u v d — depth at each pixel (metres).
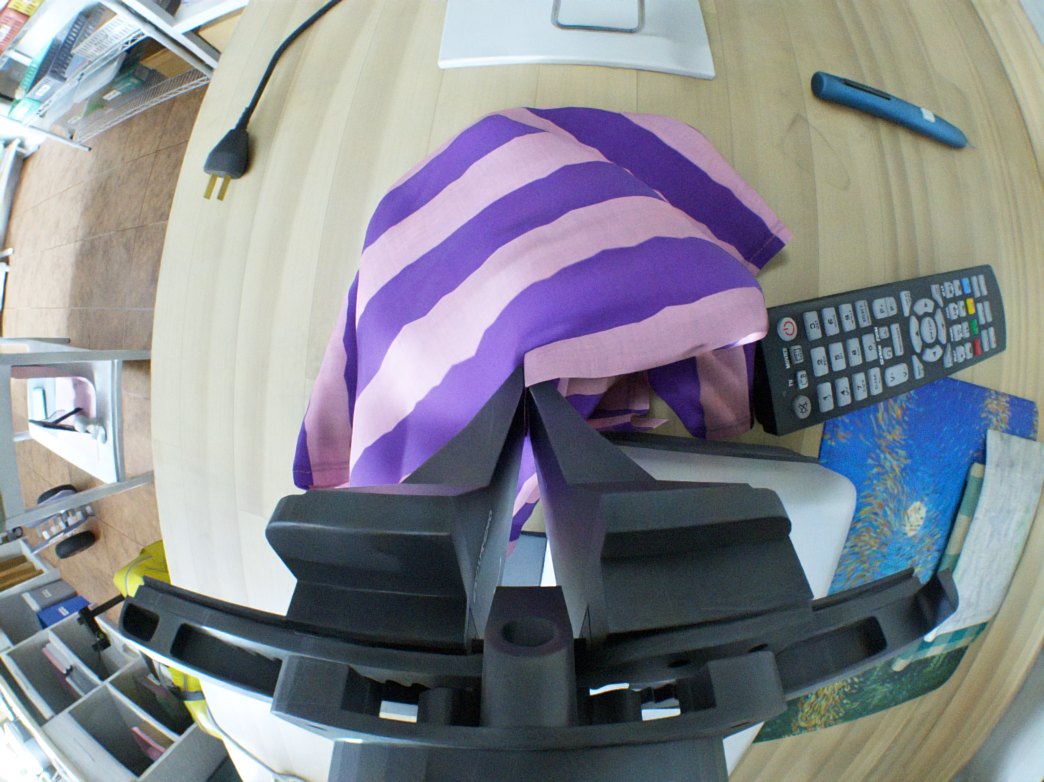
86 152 1.190
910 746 0.178
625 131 0.161
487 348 0.124
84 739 0.588
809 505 0.114
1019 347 0.151
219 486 0.216
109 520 1.285
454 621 0.055
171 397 0.217
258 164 0.199
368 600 0.057
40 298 1.282
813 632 0.052
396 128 0.190
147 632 0.058
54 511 0.666
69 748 0.498
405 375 0.147
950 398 0.163
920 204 0.159
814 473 0.121
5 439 0.512
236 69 0.197
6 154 1.021
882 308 0.145
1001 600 0.148
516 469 0.109
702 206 0.164
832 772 0.189
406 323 0.141
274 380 0.206
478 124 0.147
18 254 1.319
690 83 0.172
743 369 0.159
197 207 0.206
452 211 0.145
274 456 0.210
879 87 0.154
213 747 1.054
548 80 0.180
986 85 0.128
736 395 0.164
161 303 0.213
